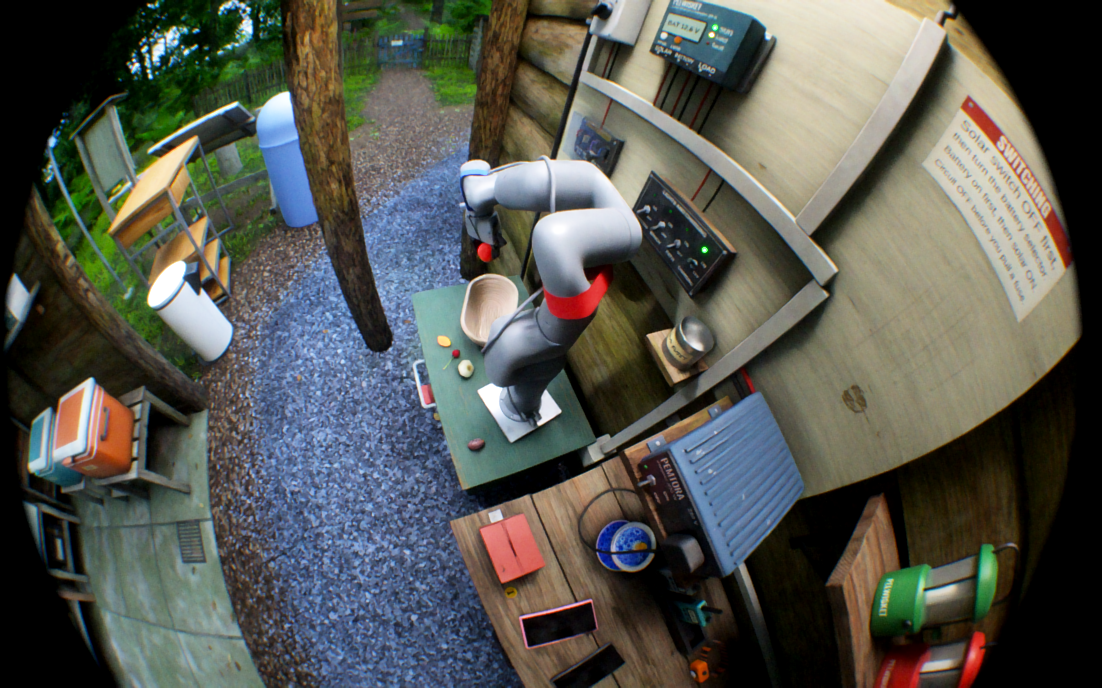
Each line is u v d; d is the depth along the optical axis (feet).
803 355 1.071
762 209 1.021
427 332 3.085
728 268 1.354
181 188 2.431
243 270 4.973
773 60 0.658
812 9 0.326
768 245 1.109
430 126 10.091
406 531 3.702
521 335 1.604
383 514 3.733
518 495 4.343
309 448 3.856
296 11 0.728
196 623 1.416
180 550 1.986
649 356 2.303
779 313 1.095
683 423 1.372
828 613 0.924
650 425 2.155
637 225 1.339
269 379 4.153
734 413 1.152
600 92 1.702
